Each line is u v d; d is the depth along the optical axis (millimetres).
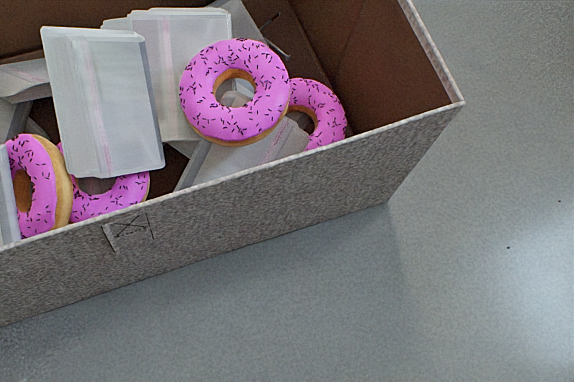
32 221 444
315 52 637
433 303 553
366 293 553
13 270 400
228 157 505
